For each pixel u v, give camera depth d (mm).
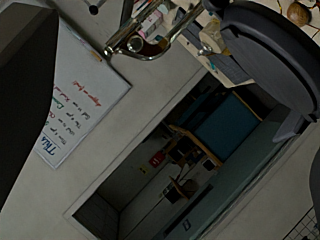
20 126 57
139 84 3161
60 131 3126
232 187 3512
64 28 3086
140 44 741
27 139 62
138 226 5884
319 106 321
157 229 4974
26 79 54
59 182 3158
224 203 3395
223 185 3750
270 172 3255
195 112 5544
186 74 3181
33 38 53
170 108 3174
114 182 7922
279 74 323
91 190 3166
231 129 4680
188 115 5768
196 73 3174
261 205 3277
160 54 776
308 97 314
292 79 310
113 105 3138
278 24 286
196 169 5731
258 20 296
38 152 3118
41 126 69
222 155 4688
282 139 1597
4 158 52
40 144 3121
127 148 3168
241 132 4690
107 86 3133
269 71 336
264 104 4803
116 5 3116
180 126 5559
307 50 280
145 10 738
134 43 735
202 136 4661
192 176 5601
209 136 4667
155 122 3172
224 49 1383
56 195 3162
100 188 7910
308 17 824
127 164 7921
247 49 334
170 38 776
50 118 3116
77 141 3139
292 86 322
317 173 71
